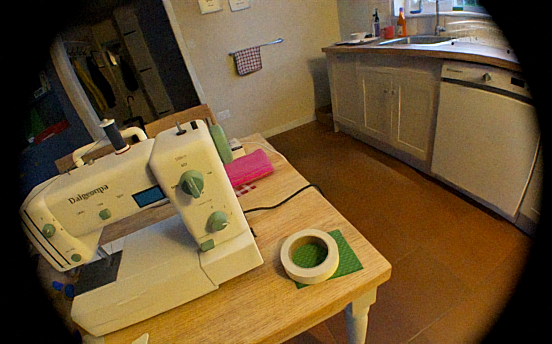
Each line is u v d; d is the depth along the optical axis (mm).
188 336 373
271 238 526
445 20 1426
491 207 1258
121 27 3213
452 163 1345
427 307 942
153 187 352
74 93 1928
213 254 413
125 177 330
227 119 2635
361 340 611
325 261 416
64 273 524
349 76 2000
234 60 2382
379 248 1266
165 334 382
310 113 3003
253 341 349
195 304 425
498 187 1103
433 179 1615
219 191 372
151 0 3219
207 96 2444
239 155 908
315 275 398
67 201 309
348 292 384
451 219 1295
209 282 421
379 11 1997
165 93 3914
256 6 2215
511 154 977
